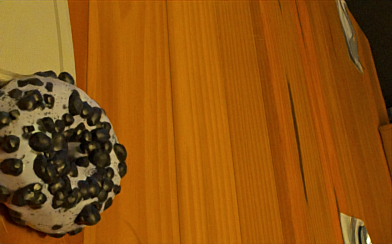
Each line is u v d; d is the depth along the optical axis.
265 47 0.621
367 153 0.966
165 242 0.323
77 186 0.229
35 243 0.235
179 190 0.355
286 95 0.633
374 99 1.233
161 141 0.354
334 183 0.705
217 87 0.461
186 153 0.378
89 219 0.227
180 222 0.345
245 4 0.598
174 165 0.359
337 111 0.851
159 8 0.409
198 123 0.409
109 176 0.247
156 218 0.322
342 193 0.726
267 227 0.466
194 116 0.406
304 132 0.653
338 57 0.995
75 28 0.307
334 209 0.669
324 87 0.820
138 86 0.349
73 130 0.241
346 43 1.112
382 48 1.724
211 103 0.440
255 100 0.535
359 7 1.668
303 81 0.721
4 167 0.208
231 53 0.515
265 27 0.640
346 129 0.870
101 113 0.252
